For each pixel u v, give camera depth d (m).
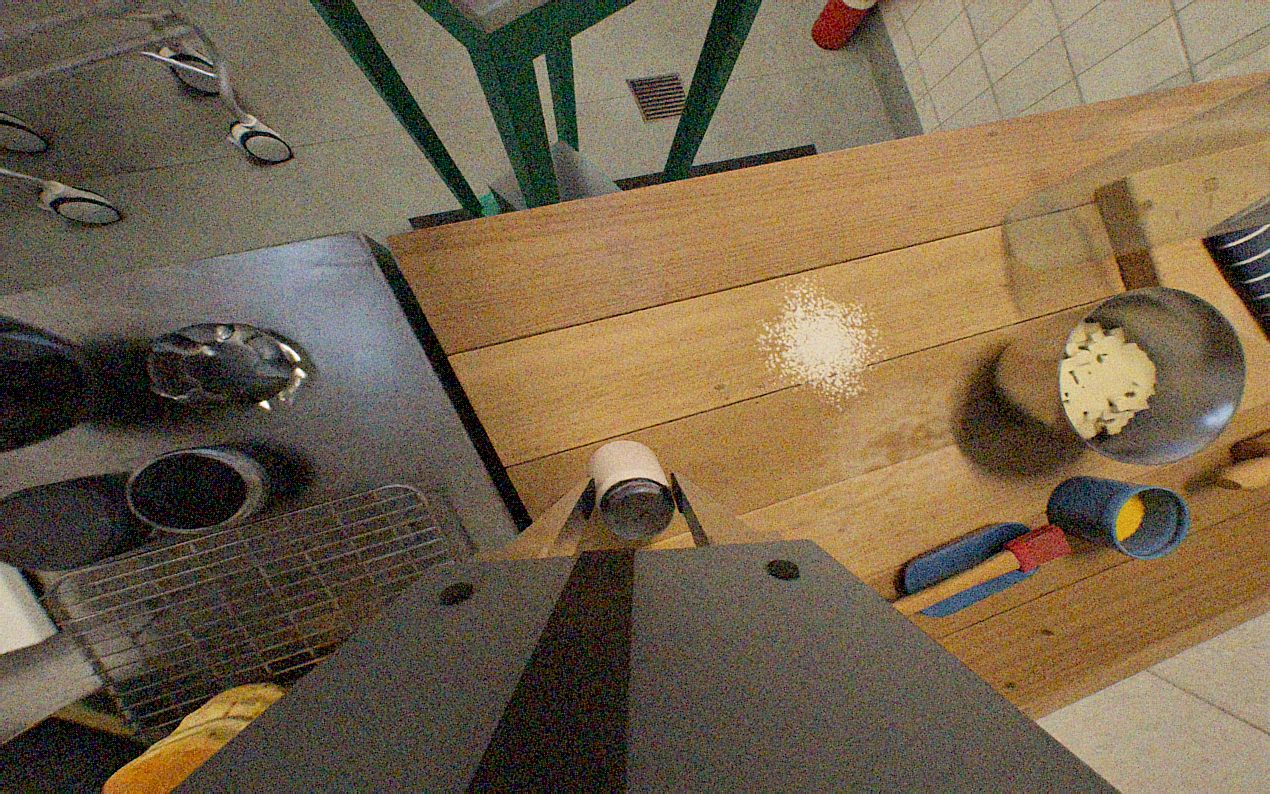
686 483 0.170
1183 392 0.281
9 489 0.220
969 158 0.312
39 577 0.224
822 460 0.300
